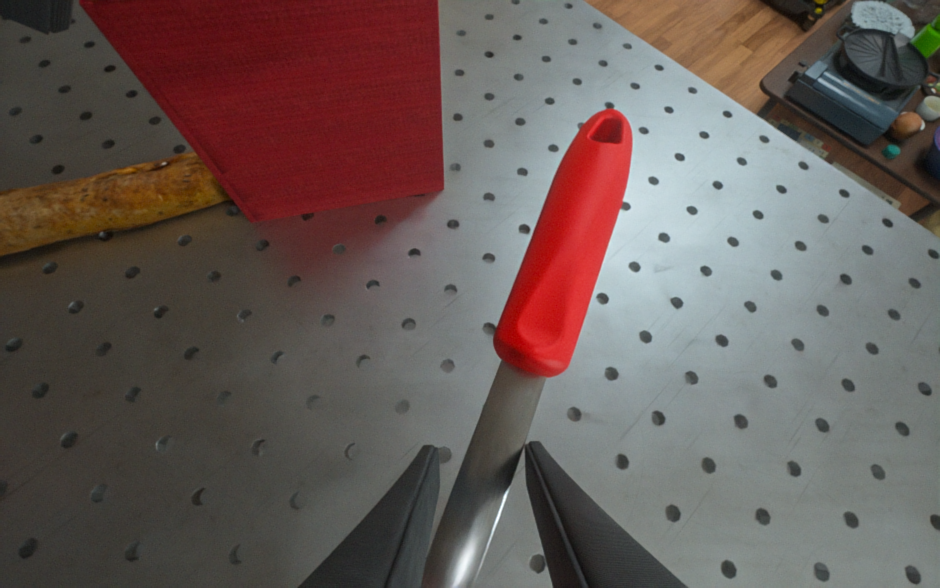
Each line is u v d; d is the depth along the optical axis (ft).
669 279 1.360
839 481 1.140
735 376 1.242
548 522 0.258
